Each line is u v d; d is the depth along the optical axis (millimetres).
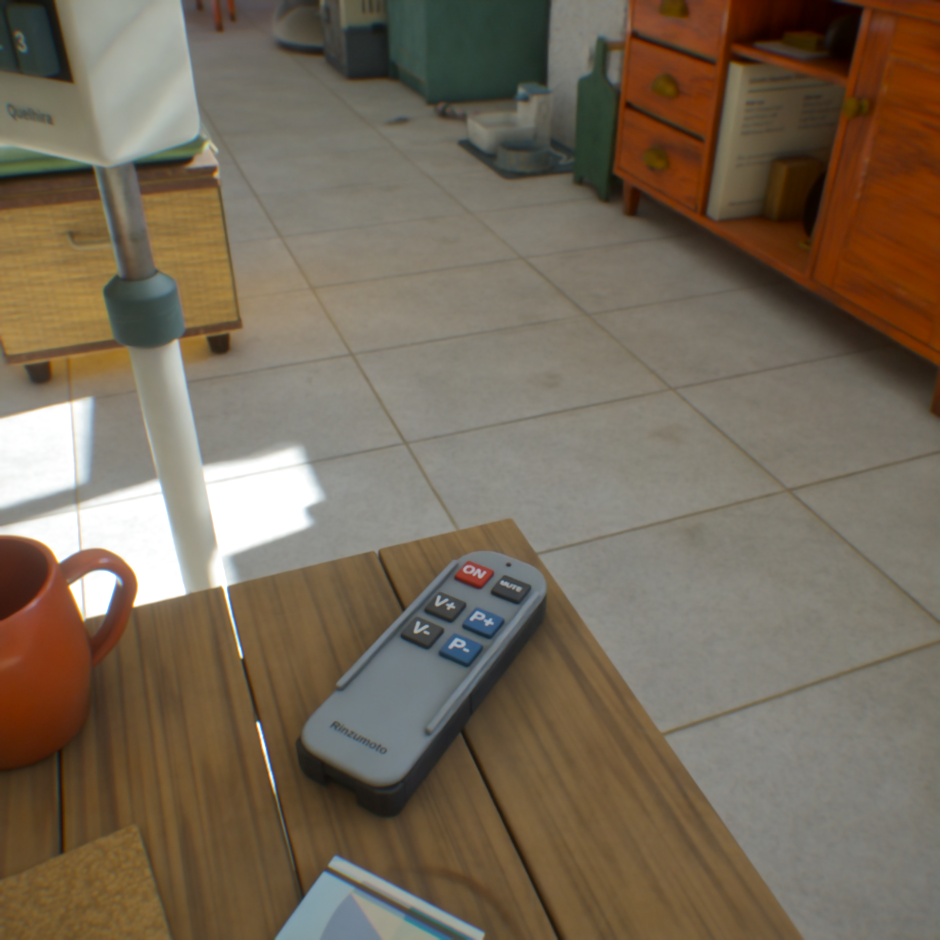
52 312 1552
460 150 2874
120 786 444
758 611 1169
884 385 1656
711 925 390
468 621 499
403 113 3251
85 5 500
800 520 1326
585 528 1306
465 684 462
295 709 484
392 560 584
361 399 1600
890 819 922
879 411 1580
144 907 389
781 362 1726
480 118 2914
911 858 887
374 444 1482
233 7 4781
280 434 1504
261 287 1992
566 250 2185
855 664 1095
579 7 2675
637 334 1818
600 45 2321
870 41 1503
